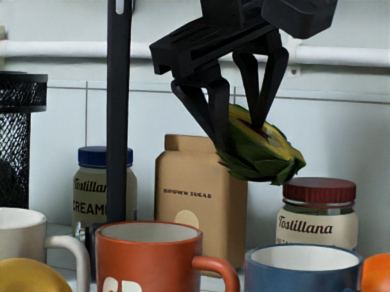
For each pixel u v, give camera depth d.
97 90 1.040
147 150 1.019
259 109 0.765
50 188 1.083
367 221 0.913
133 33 1.026
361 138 0.908
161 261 0.573
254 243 0.972
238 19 0.680
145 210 1.027
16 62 1.103
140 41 1.023
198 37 0.681
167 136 0.876
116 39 0.799
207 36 0.677
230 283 0.575
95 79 1.054
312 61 0.917
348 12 0.913
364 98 0.903
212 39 0.667
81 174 0.901
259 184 0.963
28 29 1.090
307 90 0.930
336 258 0.566
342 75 0.923
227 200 0.825
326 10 0.630
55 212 1.083
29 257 0.620
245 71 0.763
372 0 0.900
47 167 1.082
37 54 1.065
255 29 0.723
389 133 0.894
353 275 0.514
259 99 0.761
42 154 1.083
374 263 0.632
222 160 0.824
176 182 0.846
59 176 1.075
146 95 1.013
